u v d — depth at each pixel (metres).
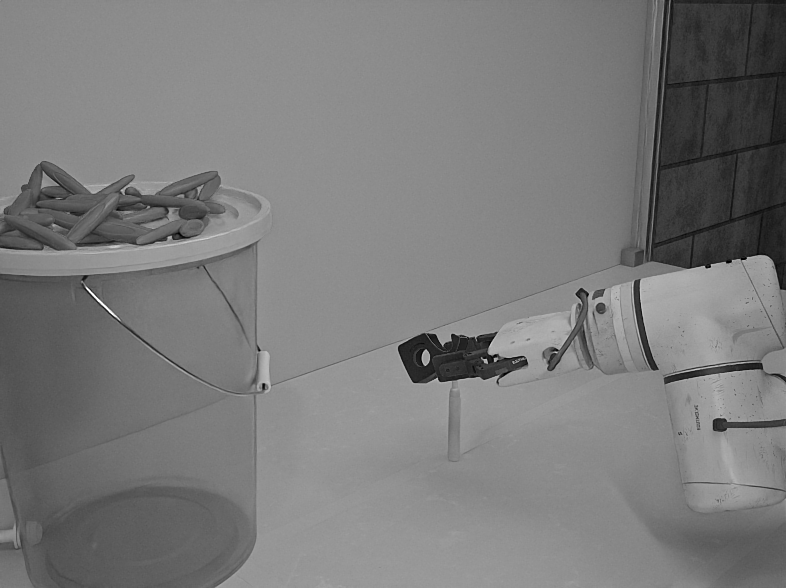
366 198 1.500
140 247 0.767
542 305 1.821
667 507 1.090
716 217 2.545
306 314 1.464
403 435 1.277
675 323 0.917
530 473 1.172
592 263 2.021
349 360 1.545
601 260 2.045
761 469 0.873
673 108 2.264
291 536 1.035
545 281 1.909
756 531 1.038
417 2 1.484
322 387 1.437
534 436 1.272
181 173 1.247
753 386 0.894
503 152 1.721
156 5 1.167
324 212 1.443
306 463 1.200
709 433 0.888
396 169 1.533
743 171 2.596
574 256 1.965
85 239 0.820
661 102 2.007
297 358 1.471
